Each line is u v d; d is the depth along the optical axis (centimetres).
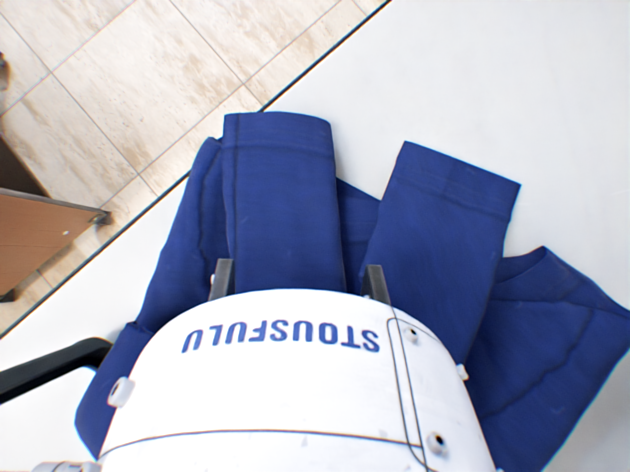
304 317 8.1
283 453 6.0
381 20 20.0
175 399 7.1
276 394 6.8
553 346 18.5
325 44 111.4
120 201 110.5
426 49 19.9
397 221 18.6
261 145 18.1
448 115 19.8
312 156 18.2
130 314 19.6
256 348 7.5
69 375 19.6
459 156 19.7
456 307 17.6
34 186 96.7
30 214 80.4
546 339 18.7
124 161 110.8
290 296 8.8
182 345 8.1
